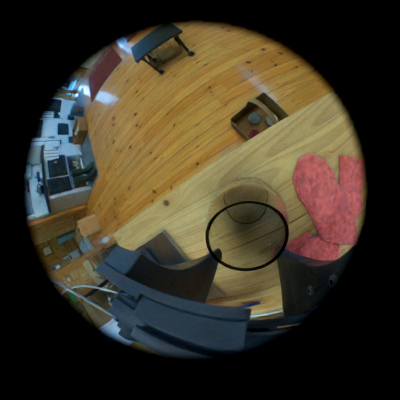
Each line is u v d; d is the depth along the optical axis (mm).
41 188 981
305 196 139
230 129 821
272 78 591
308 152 132
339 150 105
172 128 973
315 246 135
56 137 1203
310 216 144
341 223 104
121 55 1013
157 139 1043
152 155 1092
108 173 1402
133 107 1079
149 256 261
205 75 770
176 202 226
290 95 581
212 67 728
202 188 204
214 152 896
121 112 1154
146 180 1170
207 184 199
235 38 545
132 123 1117
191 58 755
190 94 856
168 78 881
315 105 106
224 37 573
